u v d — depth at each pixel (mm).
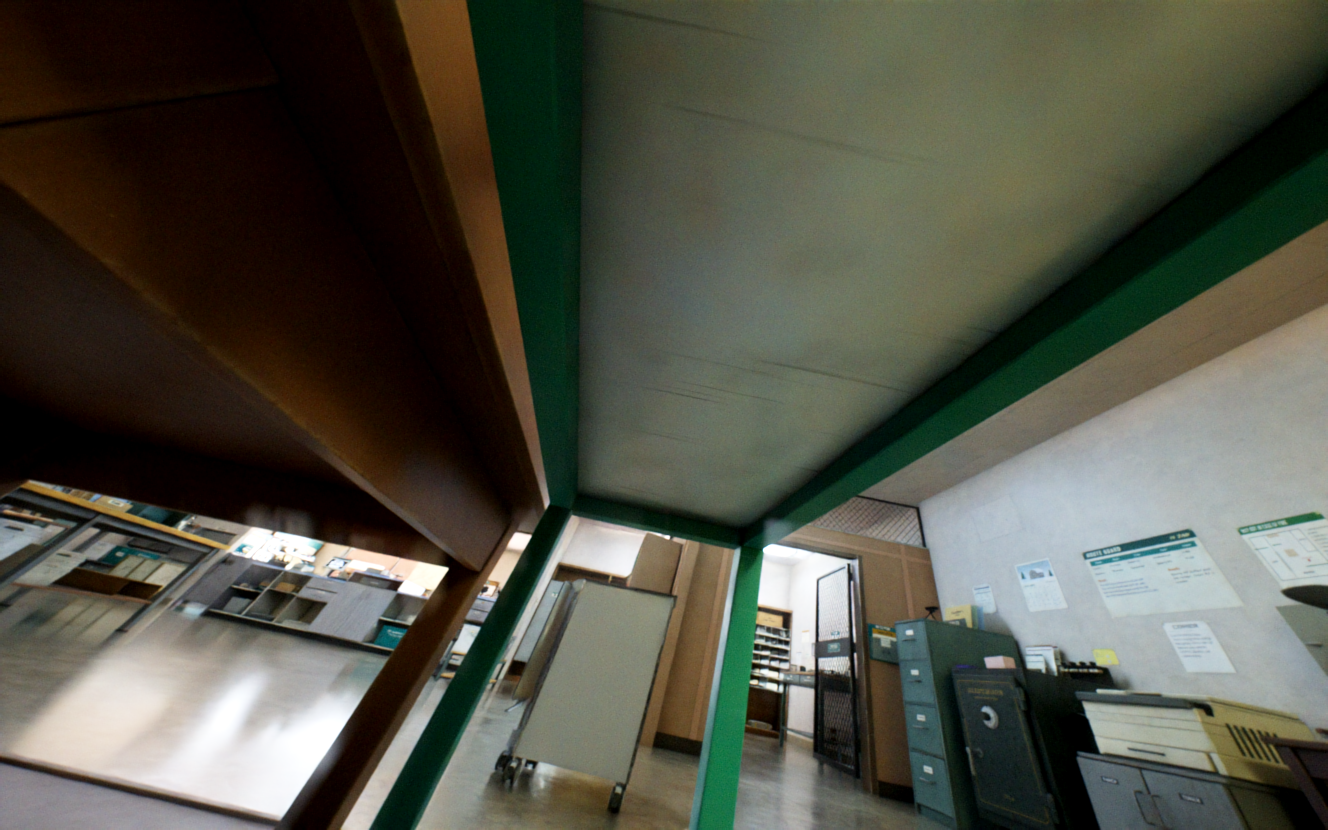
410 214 273
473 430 540
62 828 471
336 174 258
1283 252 1999
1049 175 194
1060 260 226
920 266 244
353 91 215
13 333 545
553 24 157
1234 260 183
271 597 6335
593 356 371
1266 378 2289
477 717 2678
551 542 622
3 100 141
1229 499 2266
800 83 182
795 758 4104
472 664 504
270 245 242
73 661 1924
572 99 191
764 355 330
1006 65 166
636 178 230
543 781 1645
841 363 322
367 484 404
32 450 852
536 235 238
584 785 1709
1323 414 2041
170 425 762
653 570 4105
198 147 197
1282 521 2049
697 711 3193
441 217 268
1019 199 205
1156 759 1766
